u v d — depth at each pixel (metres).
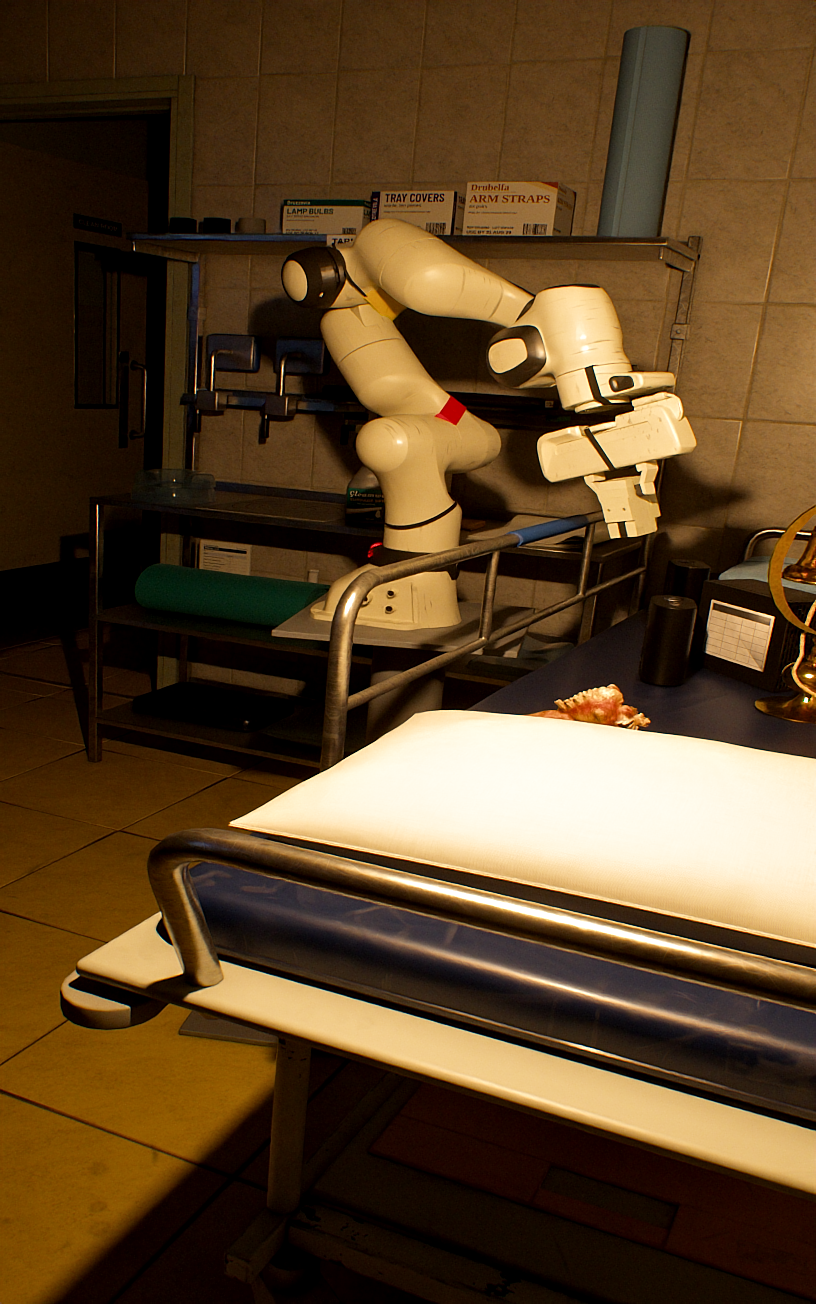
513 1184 1.184
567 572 2.738
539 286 2.590
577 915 0.601
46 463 4.005
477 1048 0.735
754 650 1.500
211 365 2.807
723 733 1.286
